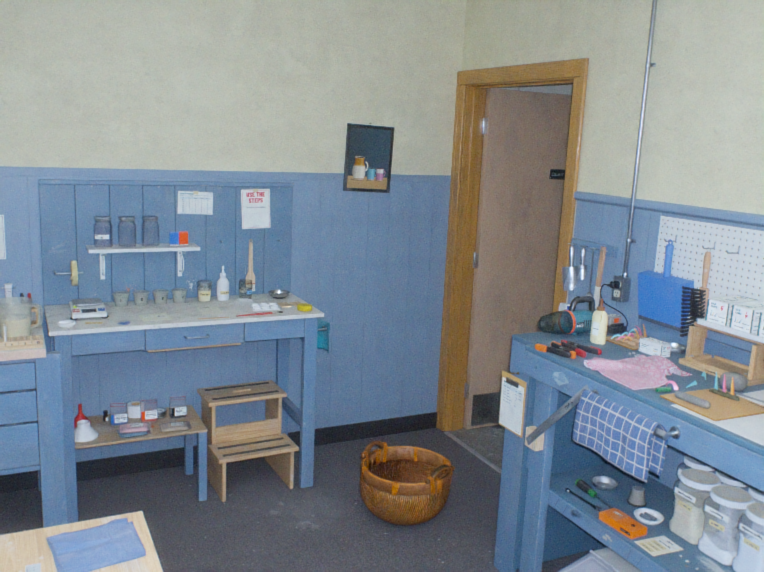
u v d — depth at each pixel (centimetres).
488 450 429.3
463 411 458.4
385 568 307.7
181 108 357.8
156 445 384.8
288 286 397.8
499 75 384.6
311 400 366.3
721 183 270.2
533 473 284.6
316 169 393.9
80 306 329.7
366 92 397.8
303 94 382.9
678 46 284.6
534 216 446.8
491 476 396.4
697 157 279.1
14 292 341.3
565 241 343.8
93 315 324.9
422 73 410.0
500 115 422.6
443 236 436.3
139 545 157.8
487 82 394.6
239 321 338.9
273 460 392.1
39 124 332.5
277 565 306.3
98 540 159.2
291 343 407.0
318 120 389.1
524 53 369.1
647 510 264.6
